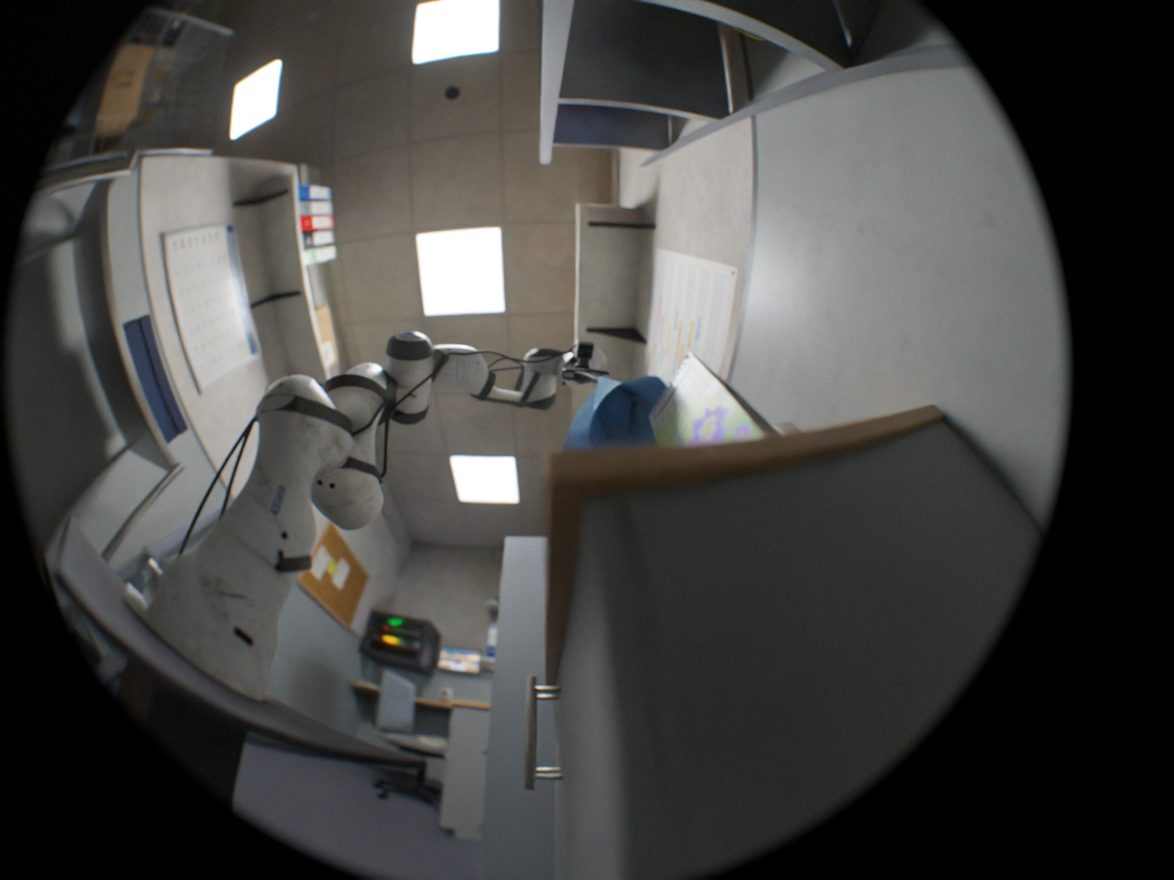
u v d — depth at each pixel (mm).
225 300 1028
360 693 1447
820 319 390
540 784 317
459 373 772
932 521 76
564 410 2401
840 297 338
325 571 1614
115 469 379
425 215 1796
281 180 1101
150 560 109
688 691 63
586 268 1410
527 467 2654
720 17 169
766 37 171
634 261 1390
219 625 112
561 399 2360
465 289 2012
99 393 343
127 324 336
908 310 209
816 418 403
